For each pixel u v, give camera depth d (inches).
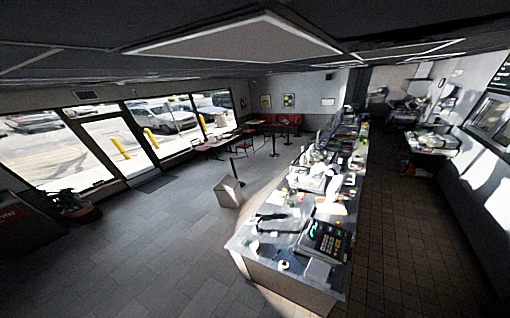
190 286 82.18
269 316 69.50
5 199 97.67
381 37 30.64
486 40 49.17
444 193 124.08
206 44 23.71
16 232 98.38
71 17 13.09
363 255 89.60
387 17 19.85
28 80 50.63
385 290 74.65
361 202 125.99
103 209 141.51
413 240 95.21
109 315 73.97
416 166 153.49
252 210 126.98
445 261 83.80
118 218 130.09
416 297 71.61
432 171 151.29
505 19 24.26
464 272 78.80
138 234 114.20
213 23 17.15
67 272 93.40
